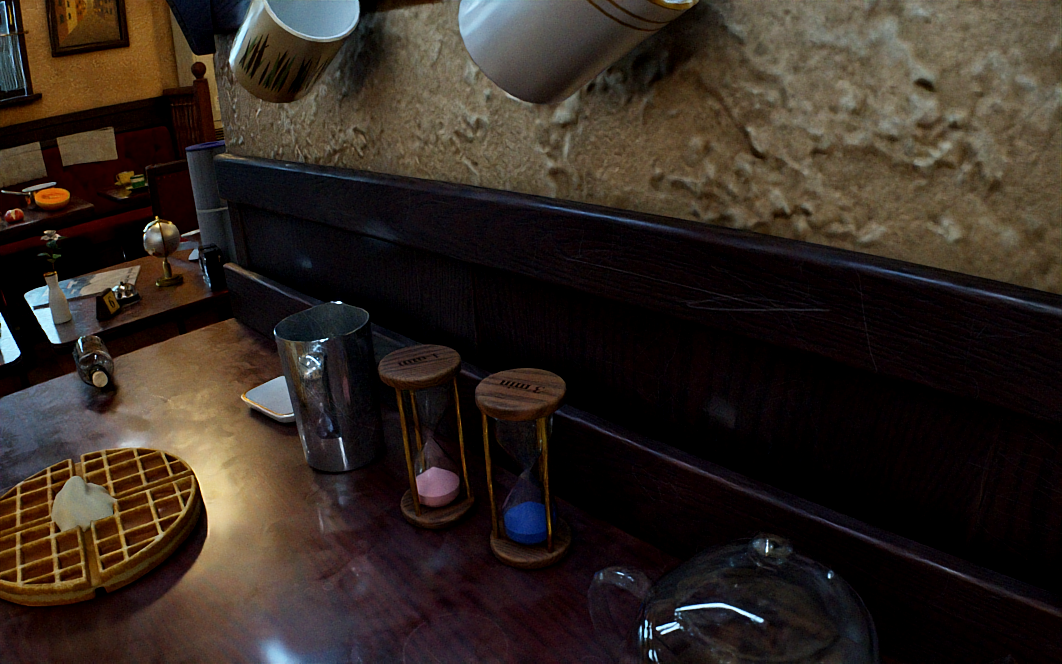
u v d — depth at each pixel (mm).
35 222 2851
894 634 325
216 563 436
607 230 409
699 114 365
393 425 599
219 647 367
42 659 347
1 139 3489
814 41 308
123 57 3887
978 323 273
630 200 416
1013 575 296
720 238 358
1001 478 291
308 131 663
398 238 566
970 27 256
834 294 320
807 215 339
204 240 1782
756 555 378
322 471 537
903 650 323
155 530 447
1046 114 245
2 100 3350
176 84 4171
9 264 3235
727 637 361
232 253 1805
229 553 445
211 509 492
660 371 429
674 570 416
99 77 3816
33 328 3409
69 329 1501
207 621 386
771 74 329
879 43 286
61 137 3683
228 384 687
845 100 306
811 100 318
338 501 500
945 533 321
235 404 646
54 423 620
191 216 3050
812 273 325
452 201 502
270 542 457
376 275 633
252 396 644
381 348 606
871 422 337
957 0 256
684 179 385
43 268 3379
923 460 321
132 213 3907
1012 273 274
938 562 301
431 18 490
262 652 364
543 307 487
